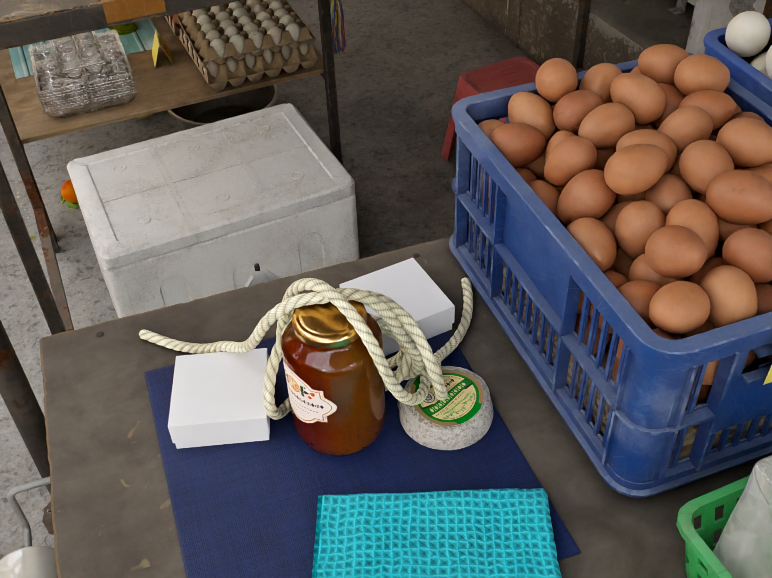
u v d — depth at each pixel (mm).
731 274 674
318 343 717
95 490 792
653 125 894
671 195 760
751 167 772
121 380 891
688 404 706
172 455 817
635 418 703
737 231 697
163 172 1965
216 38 2242
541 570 705
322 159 1981
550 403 850
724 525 710
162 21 2624
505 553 717
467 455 806
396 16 3281
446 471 793
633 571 715
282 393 870
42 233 2115
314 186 1903
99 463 815
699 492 769
